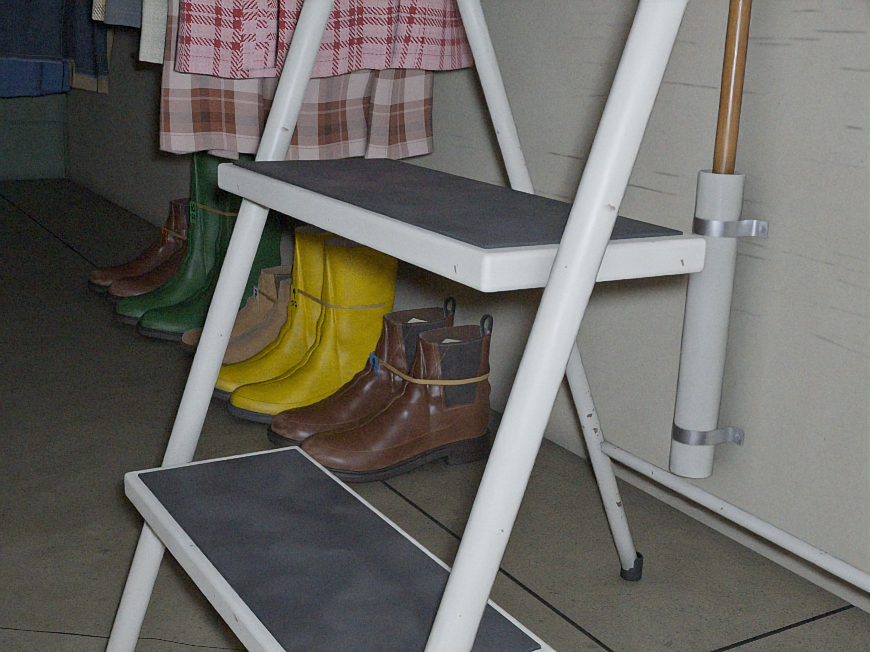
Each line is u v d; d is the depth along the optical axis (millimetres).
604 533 1372
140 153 3317
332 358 1730
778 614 1193
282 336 1832
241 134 1389
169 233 2472
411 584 724
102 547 1278
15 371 1887
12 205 3492
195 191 2218
